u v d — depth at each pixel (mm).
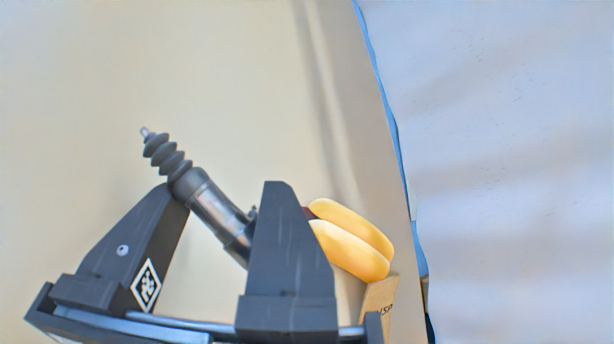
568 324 229
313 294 99
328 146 367
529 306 276
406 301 384
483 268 344
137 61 256
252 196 297
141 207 137
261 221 129
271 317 85
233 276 266
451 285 385
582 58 217
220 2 327
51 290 86
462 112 356
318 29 411
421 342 385
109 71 238
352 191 372
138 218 131
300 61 375
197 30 302
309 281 104
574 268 240
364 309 314
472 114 343
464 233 358
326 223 291
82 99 220
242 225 145
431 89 388
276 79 347
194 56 293
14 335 146
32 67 194
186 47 290
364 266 301
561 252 250
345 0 472
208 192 143
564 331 232
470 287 357
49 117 199
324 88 387
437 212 404
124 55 249
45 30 204
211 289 251
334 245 287
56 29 211
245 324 83
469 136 346
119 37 249
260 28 352
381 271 315
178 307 230
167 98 268
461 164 357
